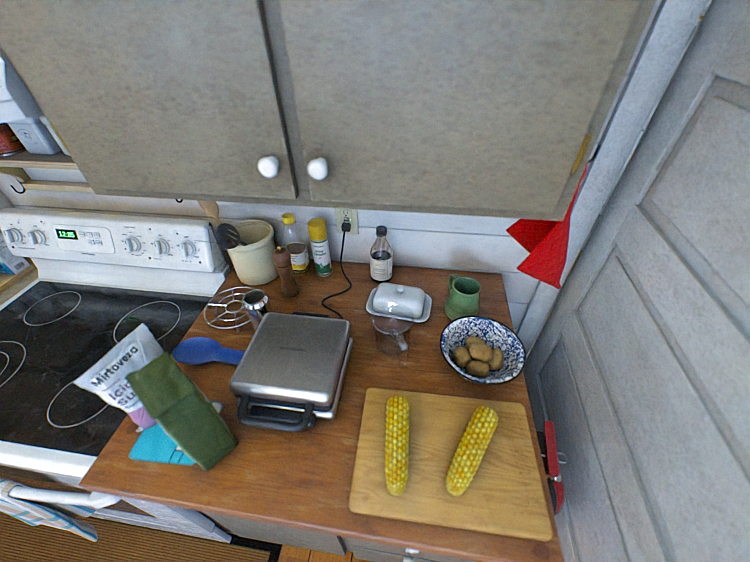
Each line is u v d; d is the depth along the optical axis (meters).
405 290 0.951
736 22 0.540
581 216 0.900
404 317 0.943
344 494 0.626
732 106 0.537
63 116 0.603
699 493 0.520
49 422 0.805
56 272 1.205
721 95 0.567
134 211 1.146
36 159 0.894
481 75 0.467
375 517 0.598
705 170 0.576
